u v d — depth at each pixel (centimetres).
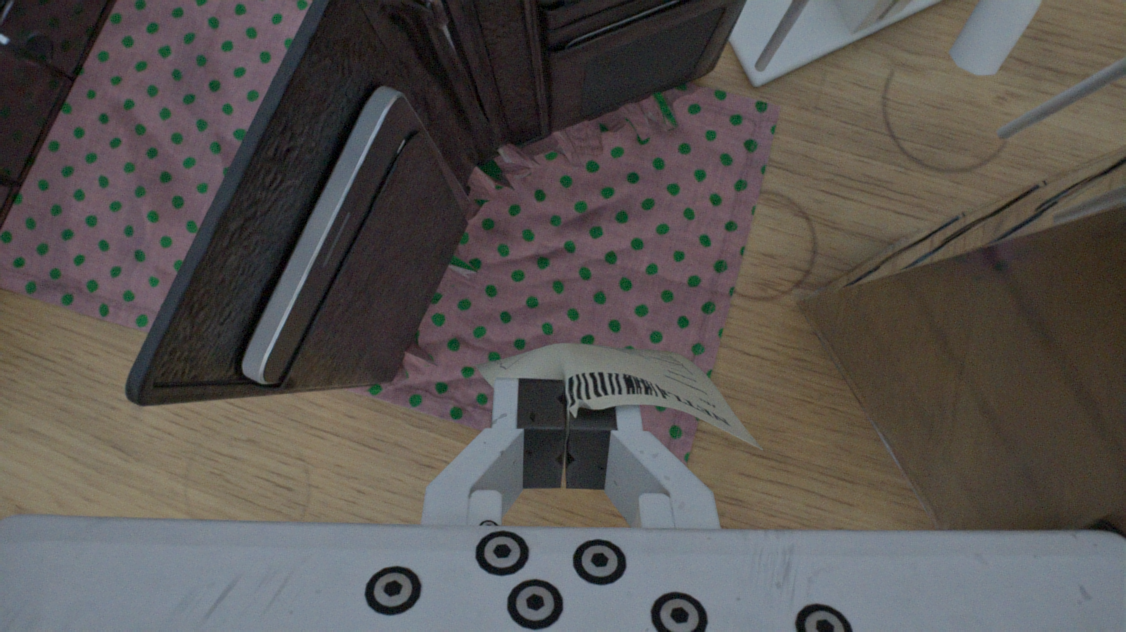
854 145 41.7
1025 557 12.8
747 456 41.0
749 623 11.8
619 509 16.8
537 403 16.7
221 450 41.9
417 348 40.9
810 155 41.8
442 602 11.9
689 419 41.1
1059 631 11.8
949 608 12.0
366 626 11.5
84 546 12.4
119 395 42.2
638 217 41.7
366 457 41.6
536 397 16.8
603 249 41.7
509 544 12.7
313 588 12.0
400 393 41.6
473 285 41.4
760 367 41.3
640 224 41.7
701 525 14.1
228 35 42.9
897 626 11.8
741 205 41.6
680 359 23.6
